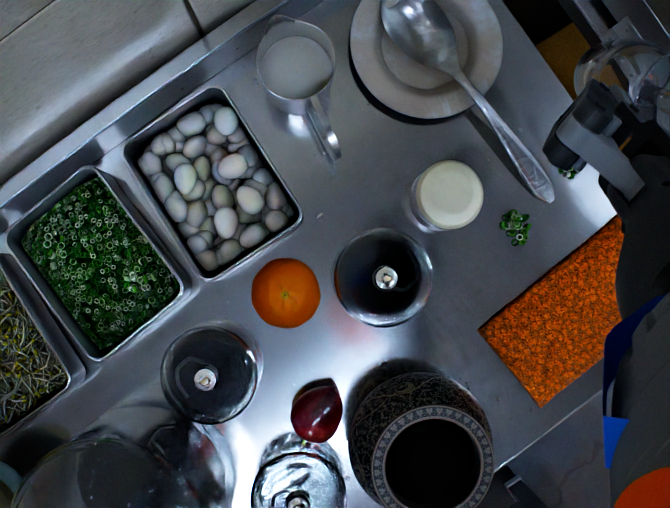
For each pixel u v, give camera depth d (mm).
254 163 714
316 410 702
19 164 684
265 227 721
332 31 756
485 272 758
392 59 754
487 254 758
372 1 741
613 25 789
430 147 758
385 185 756
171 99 727
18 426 705
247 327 747
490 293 758
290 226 697
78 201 724
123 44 602
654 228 230
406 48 746
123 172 745
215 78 751
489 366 756
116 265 718
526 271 760
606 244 755
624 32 770
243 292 748
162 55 683
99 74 625
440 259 756
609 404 1652
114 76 652
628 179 259
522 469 1641
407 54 742
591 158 261
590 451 1648
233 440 744
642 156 258
